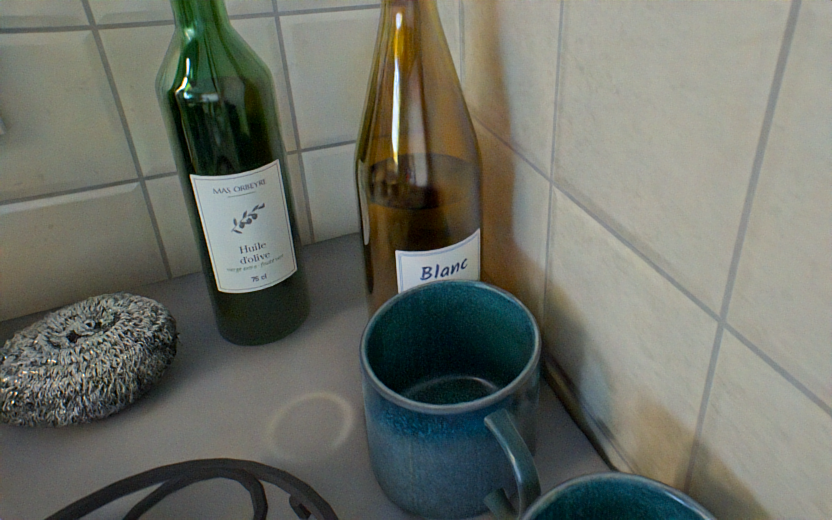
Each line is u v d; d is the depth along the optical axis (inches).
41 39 15.40
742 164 8.54
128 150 17.22
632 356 12.06
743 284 8.98
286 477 12.28
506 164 15.65
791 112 7.67
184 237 18.93
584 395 14.26
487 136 16.42
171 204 18.35
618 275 11.92
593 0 10.90
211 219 14.66
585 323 13.52
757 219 8.50
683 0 8.94
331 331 17.18
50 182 16.74
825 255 7.65
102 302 15.83
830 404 8.07
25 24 15.17
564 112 12.53
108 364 14.20
